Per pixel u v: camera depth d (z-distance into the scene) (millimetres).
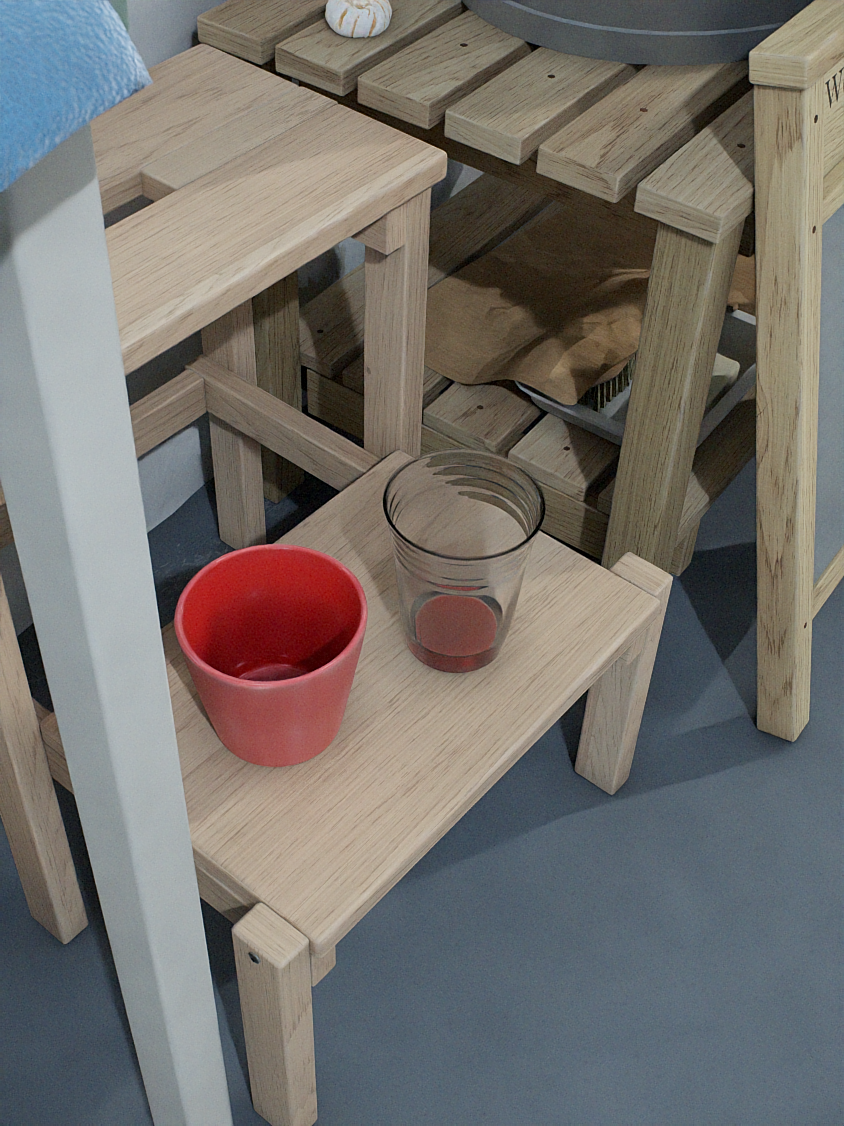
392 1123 950
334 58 998
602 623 954
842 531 1159
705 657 1243
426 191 930
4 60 327
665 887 1083
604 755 1113
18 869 997
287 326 1233
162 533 1322
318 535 1001
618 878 1087
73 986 1009
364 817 842
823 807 1138
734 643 1255
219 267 820
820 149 882
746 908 1073
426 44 1018
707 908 1072
